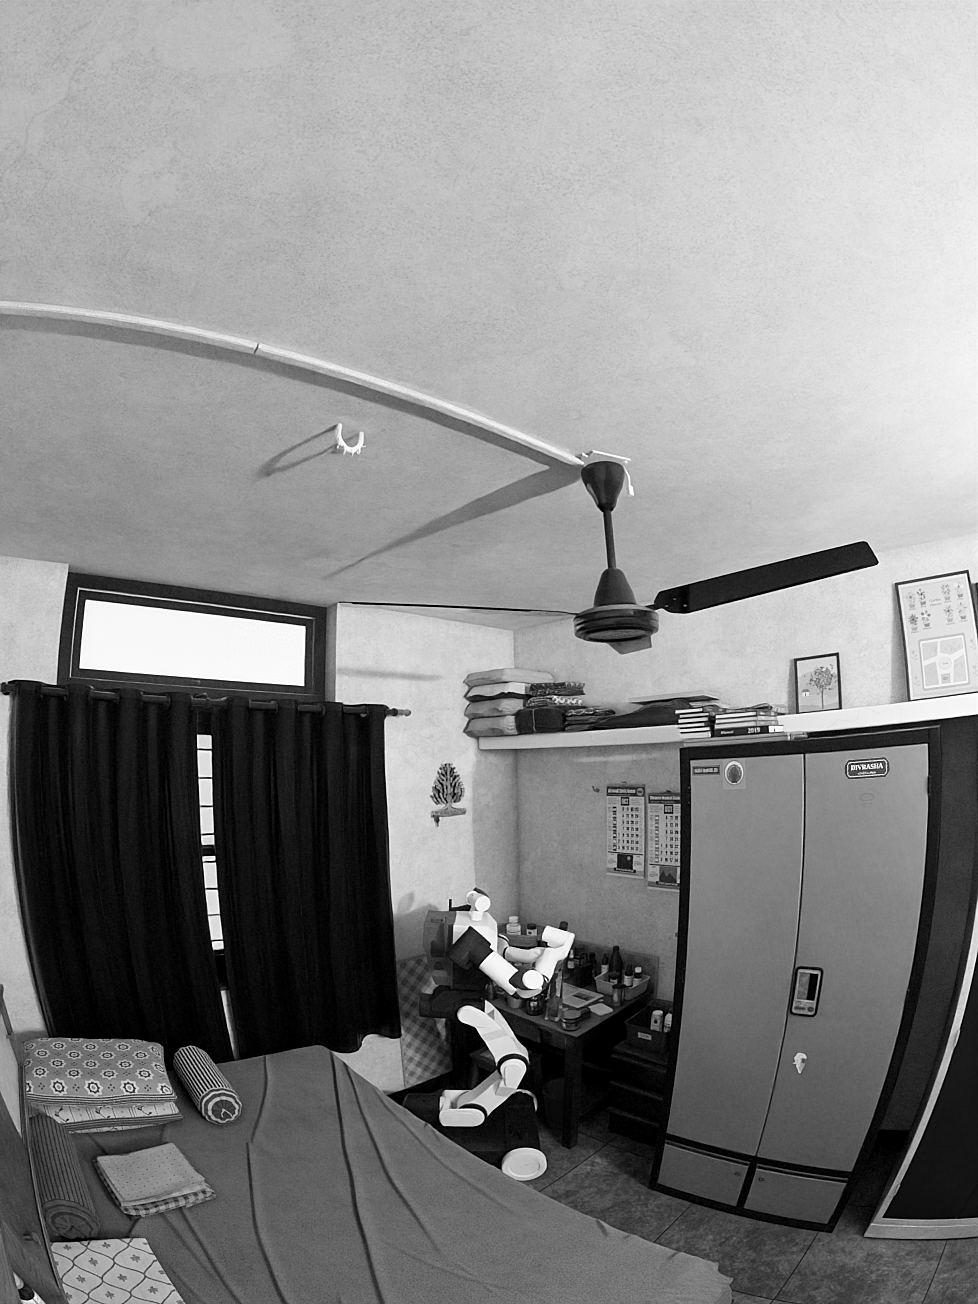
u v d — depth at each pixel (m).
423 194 0.548
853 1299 0.500
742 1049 1.478
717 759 1.737
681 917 1.756
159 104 0.295
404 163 0.489
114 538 1.603
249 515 1.577
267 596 2.474
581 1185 1.672
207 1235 0.714
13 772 1.475
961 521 1.458
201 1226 0.743
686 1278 0.625
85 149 0.311
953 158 0.271
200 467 1.245
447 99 0.389
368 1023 2.381
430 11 0.253
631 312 0.794
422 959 2.690
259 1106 1.441
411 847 2.758
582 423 1.170
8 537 1.411
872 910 1.266
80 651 1.884
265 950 2.108
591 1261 0.755
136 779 1.781
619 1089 2.081
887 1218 0.789
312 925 2.275
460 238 0.637
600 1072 2.596
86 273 0.536
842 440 1.118
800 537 1.800
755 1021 1.471
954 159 0.272
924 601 1.709
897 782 1.274
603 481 1.294
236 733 2.086
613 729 2.497
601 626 1.207
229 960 1.962
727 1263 0.973
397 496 1.535
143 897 1.725
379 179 0.513
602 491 1.303
